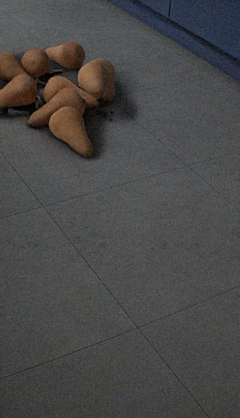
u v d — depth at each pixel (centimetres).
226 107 139.3
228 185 114.3
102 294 90.9
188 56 161.9
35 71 143.0
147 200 109.7
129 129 129.3
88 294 90.8
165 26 171.8
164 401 75.6
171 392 76.8
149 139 126.4
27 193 110.2
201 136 128.2
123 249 99.0
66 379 78.2
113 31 173.9
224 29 142.9
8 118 131.4
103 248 99.1
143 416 73.8
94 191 111.3
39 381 77.8
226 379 78.5
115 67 153.9
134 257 97.6
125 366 80.2
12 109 130.9
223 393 76.6
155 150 123.1
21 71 140.9
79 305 88.9
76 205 107.9
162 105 138.5
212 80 150.5
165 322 86.6
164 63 157.3
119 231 102.6
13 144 123.1
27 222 103.7
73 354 81.6
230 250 99.5
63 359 80.9
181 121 133.0
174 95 142.8
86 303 89.3
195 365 80.4
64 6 190.1
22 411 73.9
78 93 127.2
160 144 125.0
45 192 110.6
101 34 171.7
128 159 120.1
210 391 76.9
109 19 181.9
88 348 82.5
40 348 82.3
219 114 136.4
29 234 101.3
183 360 81.1
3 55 141.7
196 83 148.6
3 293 90.3
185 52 164.0
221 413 74.0
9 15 182.3
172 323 86.5
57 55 150.1
